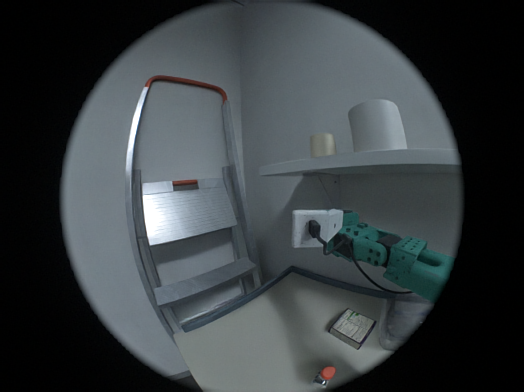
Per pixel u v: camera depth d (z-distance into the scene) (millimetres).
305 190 457
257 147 601
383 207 279
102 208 269
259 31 454
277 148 520
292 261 529
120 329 206
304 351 159
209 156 564
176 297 331
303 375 103
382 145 161
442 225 143
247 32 524
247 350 174
